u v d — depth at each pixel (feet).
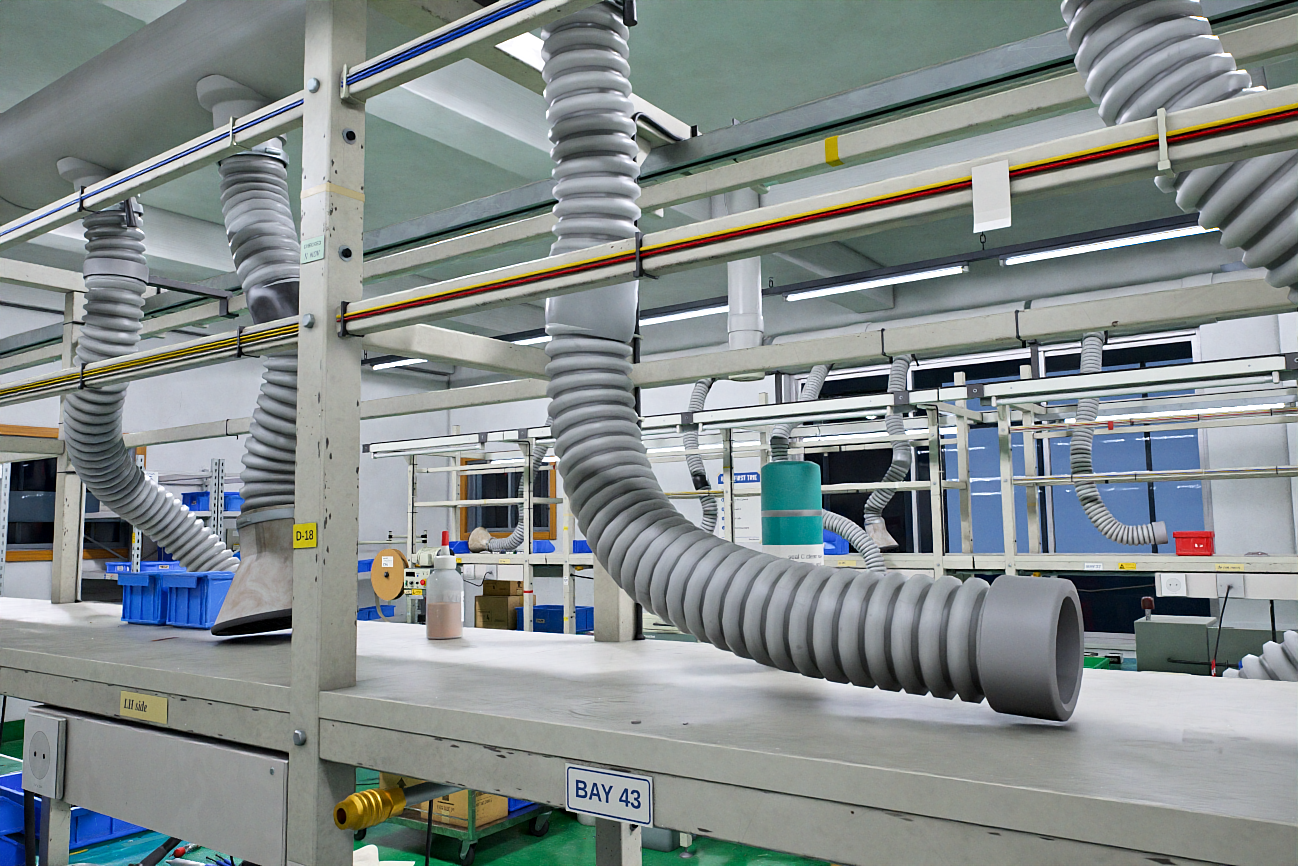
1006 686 1.994
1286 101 1.444
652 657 3.229
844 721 2.119
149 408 26.259
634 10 2.955
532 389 4.084
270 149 4.112
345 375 2.762
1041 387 12.027
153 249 19.649
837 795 1.743
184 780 2.961
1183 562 11.976
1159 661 13.701
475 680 2.783
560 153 2.992
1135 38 2.123
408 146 16.797
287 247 4.035
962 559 13.551
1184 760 1.727
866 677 2.243
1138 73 2.123
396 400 4.587
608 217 2.970
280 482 3.996
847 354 3.259
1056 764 1.712
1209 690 2.441
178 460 26.803
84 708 3.376
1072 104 2.925
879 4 12.451
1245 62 2.673
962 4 12.480
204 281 6.337
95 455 5.218
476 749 2.273
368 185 18.648
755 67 14.104
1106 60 2.174
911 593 2.168
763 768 1.833
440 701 2.444
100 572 23.301
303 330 2.774
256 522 3.910
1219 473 11.843
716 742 1.929
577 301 2.948
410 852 14.564
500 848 14.688
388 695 2.547
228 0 3.836
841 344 3.274
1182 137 1.515
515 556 18.475
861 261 23.832
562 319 2.967
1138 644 13.871
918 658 2.125
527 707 2.343
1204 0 3.032
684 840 14.186
